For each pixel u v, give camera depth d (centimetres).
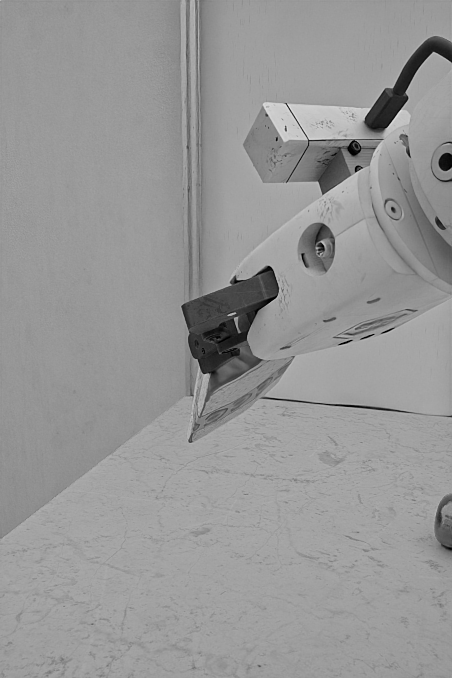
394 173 21.2
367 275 20.8
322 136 24.3
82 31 117.8
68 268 129.4
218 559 61.6
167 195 119.1
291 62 104.5
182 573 59.2
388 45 99.1
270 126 23.9
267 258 24.8
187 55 106.3
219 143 111.0
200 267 114.8
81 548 63.7
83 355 132.7
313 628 51.2
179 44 112.4
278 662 47.2
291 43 103.9
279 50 104.7
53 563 60.9
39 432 140.7
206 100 110.2
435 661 47.3
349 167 24.9
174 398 127.7
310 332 24.5
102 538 65.7
